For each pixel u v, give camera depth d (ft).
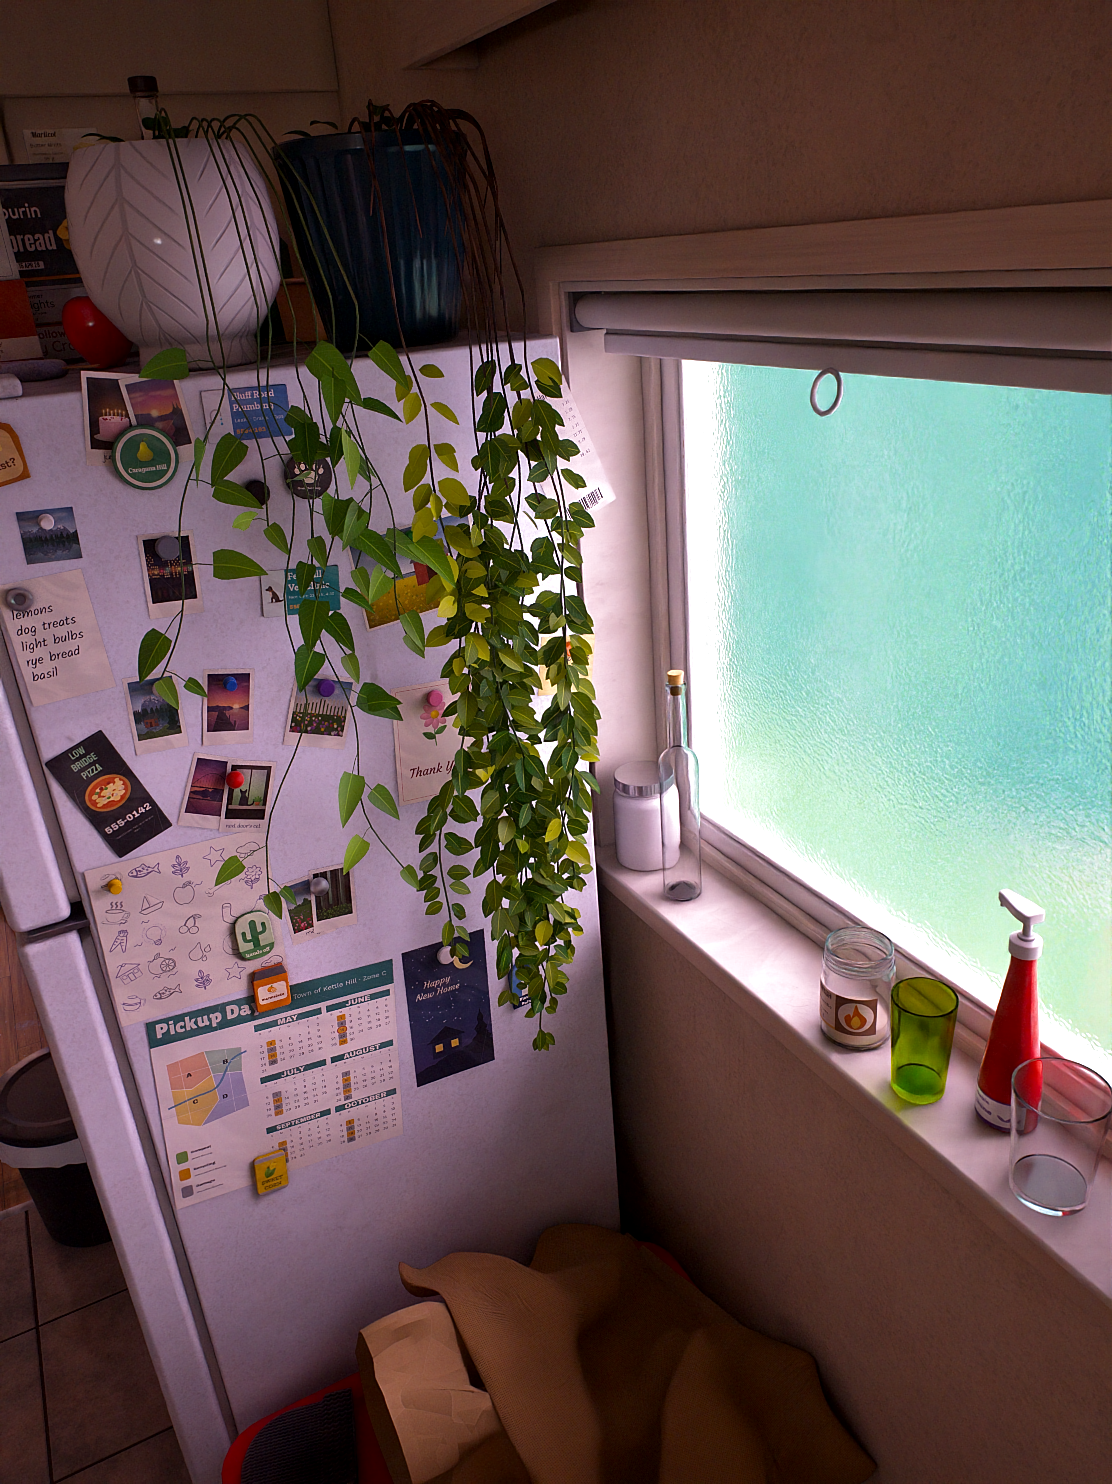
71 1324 7.071
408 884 4.573
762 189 3.269
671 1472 4.412
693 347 4.010
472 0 3.856
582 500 4.335
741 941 4.710
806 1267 4.705
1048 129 2.413
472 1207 5.362
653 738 5.448
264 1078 4.572
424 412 3.934
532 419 3.821
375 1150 4.969
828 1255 4.512
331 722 4.172
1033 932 3.407
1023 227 2.487
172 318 3.618
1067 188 2.408
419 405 3.692
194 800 4.031
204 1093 4.466
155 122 3.398
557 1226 5.621
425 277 3.931
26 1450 6.329
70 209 3.543
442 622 4.242
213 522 3.734
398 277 3.890
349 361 3.760
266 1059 4.545
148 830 3.987
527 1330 4.734
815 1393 4.669
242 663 3.943
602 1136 5.608
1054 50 2.356
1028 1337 3.509
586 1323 4.909
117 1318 7.085
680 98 3.501
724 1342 4.790
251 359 3.860
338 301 3.963
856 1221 4.253
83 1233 7.552
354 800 4.064
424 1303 4.625
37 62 5.439
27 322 4.177
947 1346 3.920
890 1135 3.830
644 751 5.450
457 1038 4.963
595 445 4.767
